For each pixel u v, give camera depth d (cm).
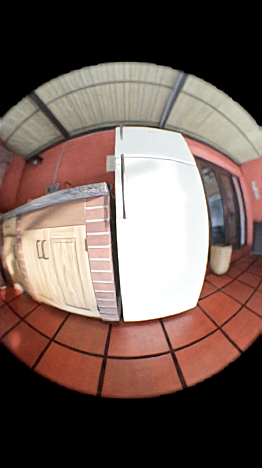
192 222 43.7
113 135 104.5
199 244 43.8
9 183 74.6
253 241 65.0
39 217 43.6
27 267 44.2
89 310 44.4
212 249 90.1
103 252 43.8
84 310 44.4
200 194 43.4
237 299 27.6
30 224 43.7
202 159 125.3
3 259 44.5
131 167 43.3
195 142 103.8
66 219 43.6
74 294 44.5
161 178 43.4
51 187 102.1
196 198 43.4
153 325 41.4
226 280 59.7
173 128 96.5
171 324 38.6
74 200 43.4
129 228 43.8
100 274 44.0
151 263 44.0
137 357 17.9
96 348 22.8
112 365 12.2
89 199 43.4
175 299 44.4
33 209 43.5
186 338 23.1
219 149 99.3
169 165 43.2
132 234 43.8
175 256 44.0
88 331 35.2
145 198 43.6
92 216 43.5
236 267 71.2
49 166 105.4
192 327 29.6
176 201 43.5
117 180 43.4
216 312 31.0
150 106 54.3
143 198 43.6
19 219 43.6
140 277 44.1
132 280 44.2
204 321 29.6
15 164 71.9
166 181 43.4
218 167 128.2
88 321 44.6
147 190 43.5
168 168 43.2
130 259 44.0
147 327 40.4
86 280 44.0
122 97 38.8
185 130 90.4
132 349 23.8
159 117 76.1
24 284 44.6
